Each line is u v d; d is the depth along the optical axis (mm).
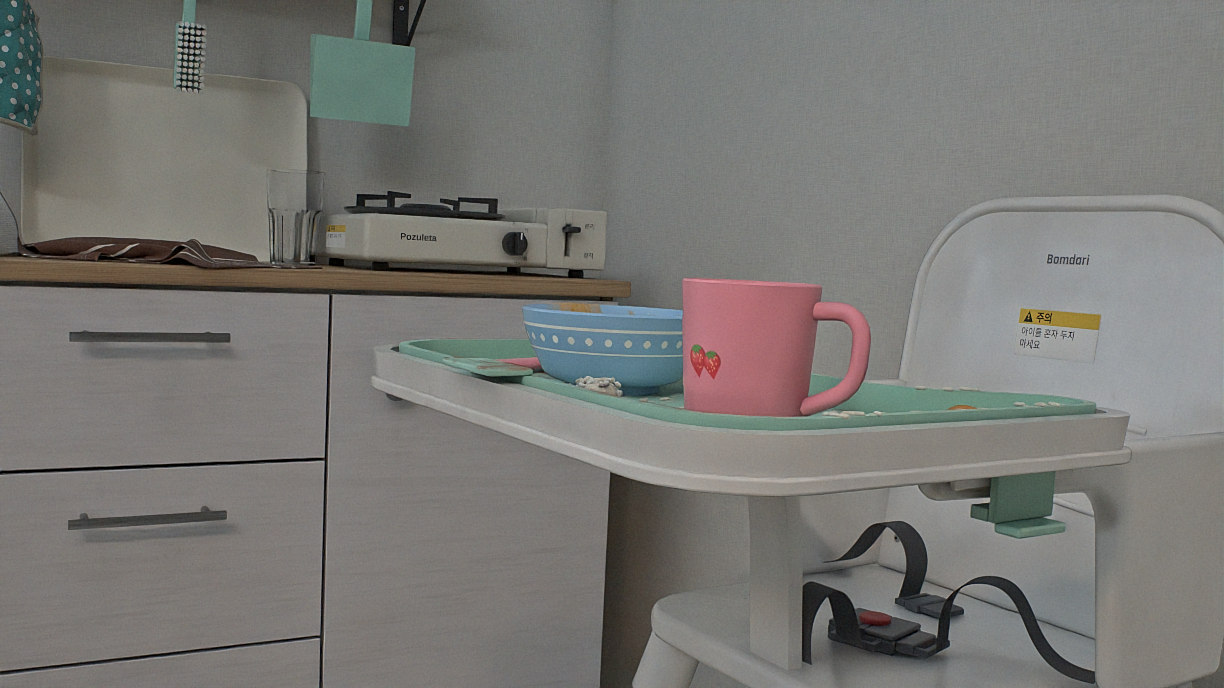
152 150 1576
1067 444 576
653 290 1811
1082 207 892
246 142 1641
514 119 1862
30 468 1202
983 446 540
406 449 1409
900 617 876
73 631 1237
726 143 1636
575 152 1922
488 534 1475
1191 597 740
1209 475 738
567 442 545
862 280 1383
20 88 1337
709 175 1674
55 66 1514
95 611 1247
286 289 1343
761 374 539
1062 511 875
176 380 1268
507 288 1446
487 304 1445
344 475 1373
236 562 1319
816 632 831
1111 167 1077
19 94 1334
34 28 1386
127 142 1560
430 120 1792
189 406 1277
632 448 500
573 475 1529
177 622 1292
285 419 1332
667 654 871
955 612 879
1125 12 1063
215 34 1622
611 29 1934
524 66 1862
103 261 1244
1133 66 1055
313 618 1370
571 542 1537
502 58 1842
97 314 1221
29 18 1372
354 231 1449
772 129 1541
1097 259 877
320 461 1358
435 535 1439
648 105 1827
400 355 738
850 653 788
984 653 800
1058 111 1130
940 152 1271
